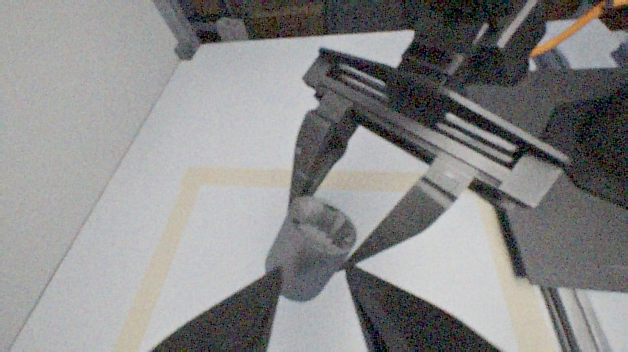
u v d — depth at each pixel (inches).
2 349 13.10
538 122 15.13
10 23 13.18
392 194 15.33
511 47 4.68
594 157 13.00
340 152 7.00
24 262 13.93
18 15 13.49
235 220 15.73
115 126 19.22
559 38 6.12
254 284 3.87
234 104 21.62
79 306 14.10
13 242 13.46
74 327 13.53
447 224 13.96
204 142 19.66
